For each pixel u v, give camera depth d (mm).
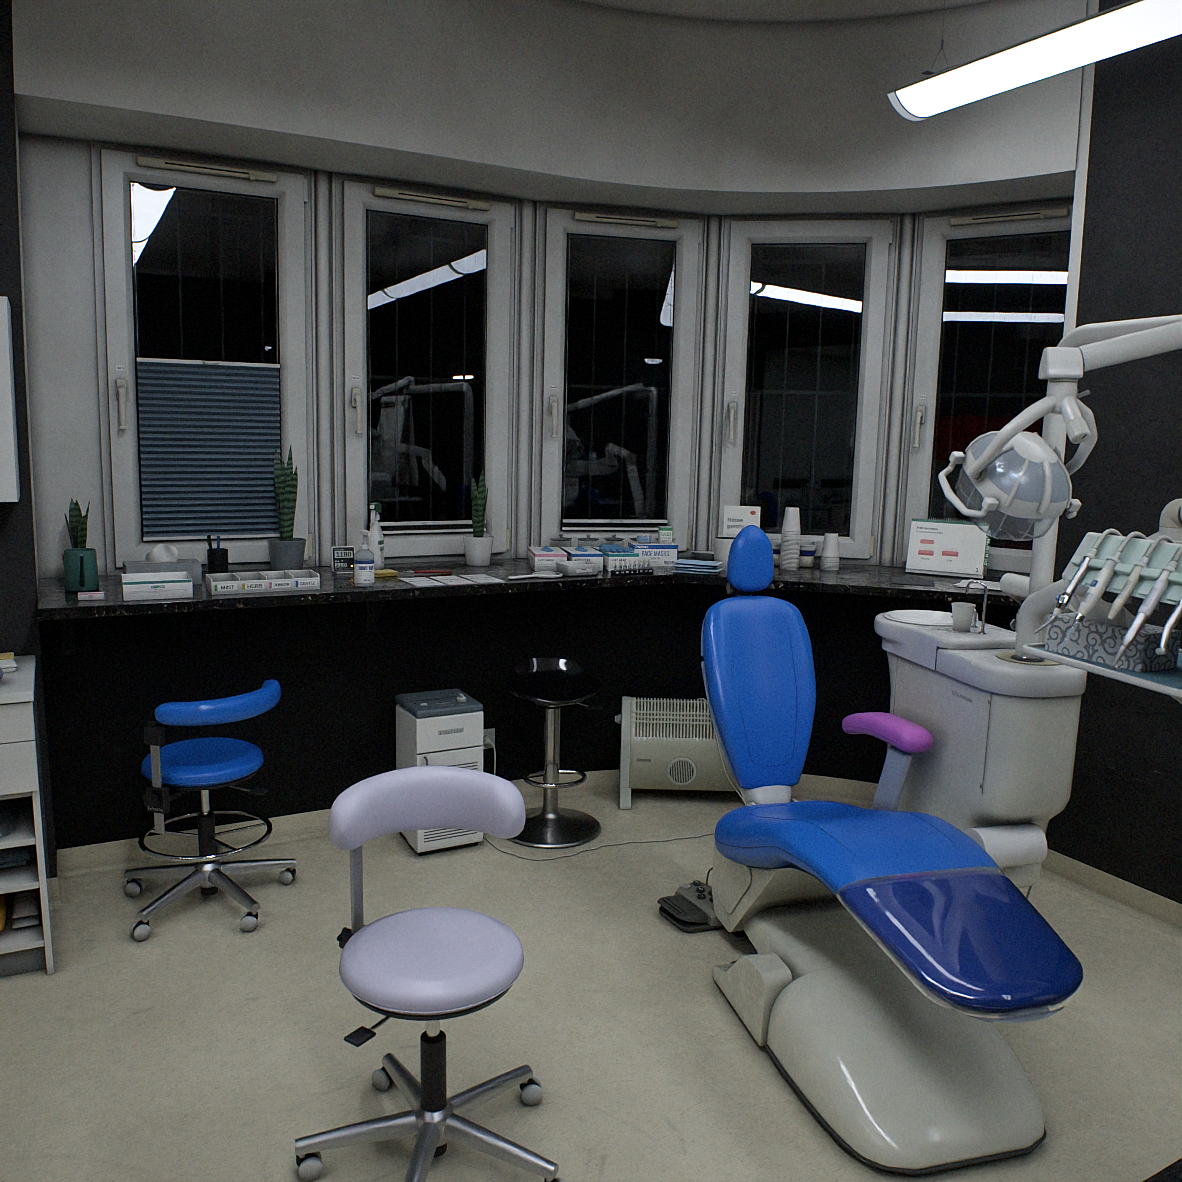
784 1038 2395
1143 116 3097
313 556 3810
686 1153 2130
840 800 4293
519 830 2052
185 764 3026
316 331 3700
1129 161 3150
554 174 3615
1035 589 2682
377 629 3783
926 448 4112
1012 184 3539
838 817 2590
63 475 3362
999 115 3464
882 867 2268
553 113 3577
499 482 4119
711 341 4278
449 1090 2322
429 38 3322
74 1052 2405
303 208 3583
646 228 4133
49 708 3272
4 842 2646
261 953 2914
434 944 2002
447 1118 2044
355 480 3826
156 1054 2414
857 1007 2350
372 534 3739
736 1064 2448
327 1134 2018
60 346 3299
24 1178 1980
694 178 3774
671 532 4089
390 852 3657
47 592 3084
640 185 3743
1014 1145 2104
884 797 2934
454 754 3617
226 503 3612
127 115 2979
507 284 4008
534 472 4202
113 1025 2525
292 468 3592
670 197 3916
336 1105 2254
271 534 3703
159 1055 2411
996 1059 2249
